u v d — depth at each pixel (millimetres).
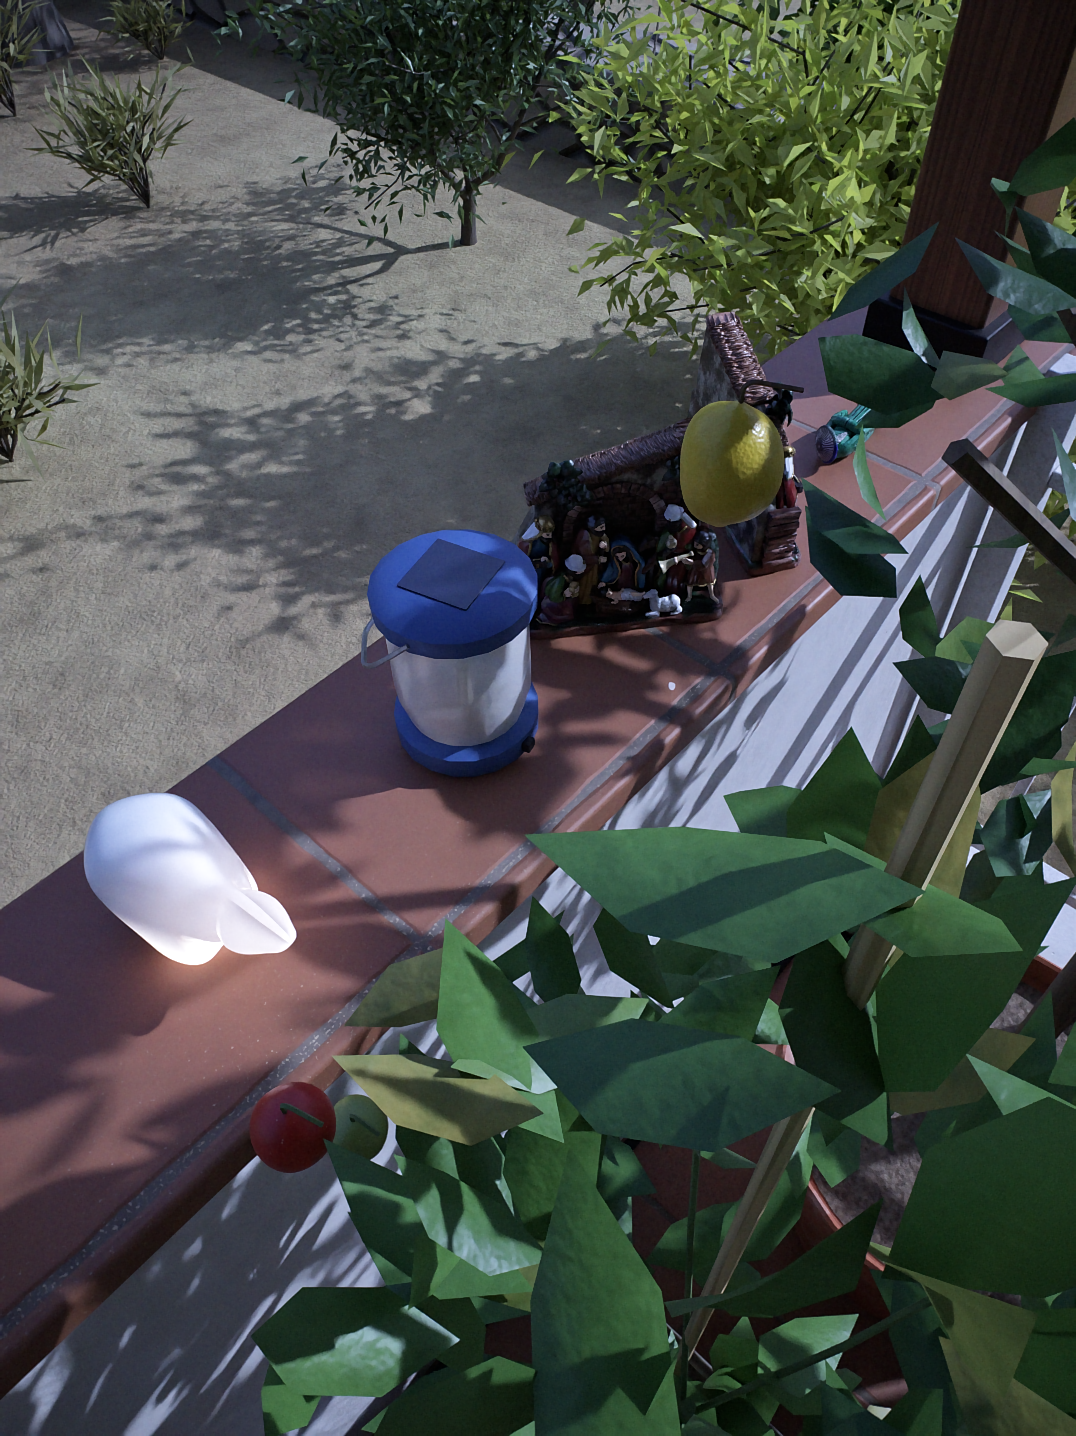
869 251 1740
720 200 1935
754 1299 210
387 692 759
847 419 919
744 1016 376
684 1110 255
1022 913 243
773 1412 690
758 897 218
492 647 613
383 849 672
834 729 1129
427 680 639
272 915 558
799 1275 199
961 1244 193
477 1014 343
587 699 752
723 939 216
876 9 1793
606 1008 379
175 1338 657
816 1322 632
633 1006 381
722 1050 263
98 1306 530
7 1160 550
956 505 1030
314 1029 594
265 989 611
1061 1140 176
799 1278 200
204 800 700
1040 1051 384
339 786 705
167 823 588
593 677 765
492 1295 359
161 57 4226
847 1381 621
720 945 215
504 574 628
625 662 775
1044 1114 179
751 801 378
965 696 185
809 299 1967
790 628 798
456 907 644
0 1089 575
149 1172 545
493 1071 345
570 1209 252
